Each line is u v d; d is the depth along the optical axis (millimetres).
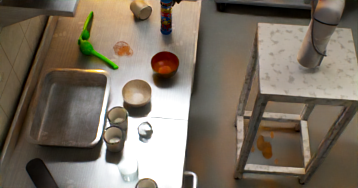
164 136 1549
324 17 1507
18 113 1528
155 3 1914
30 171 1433
